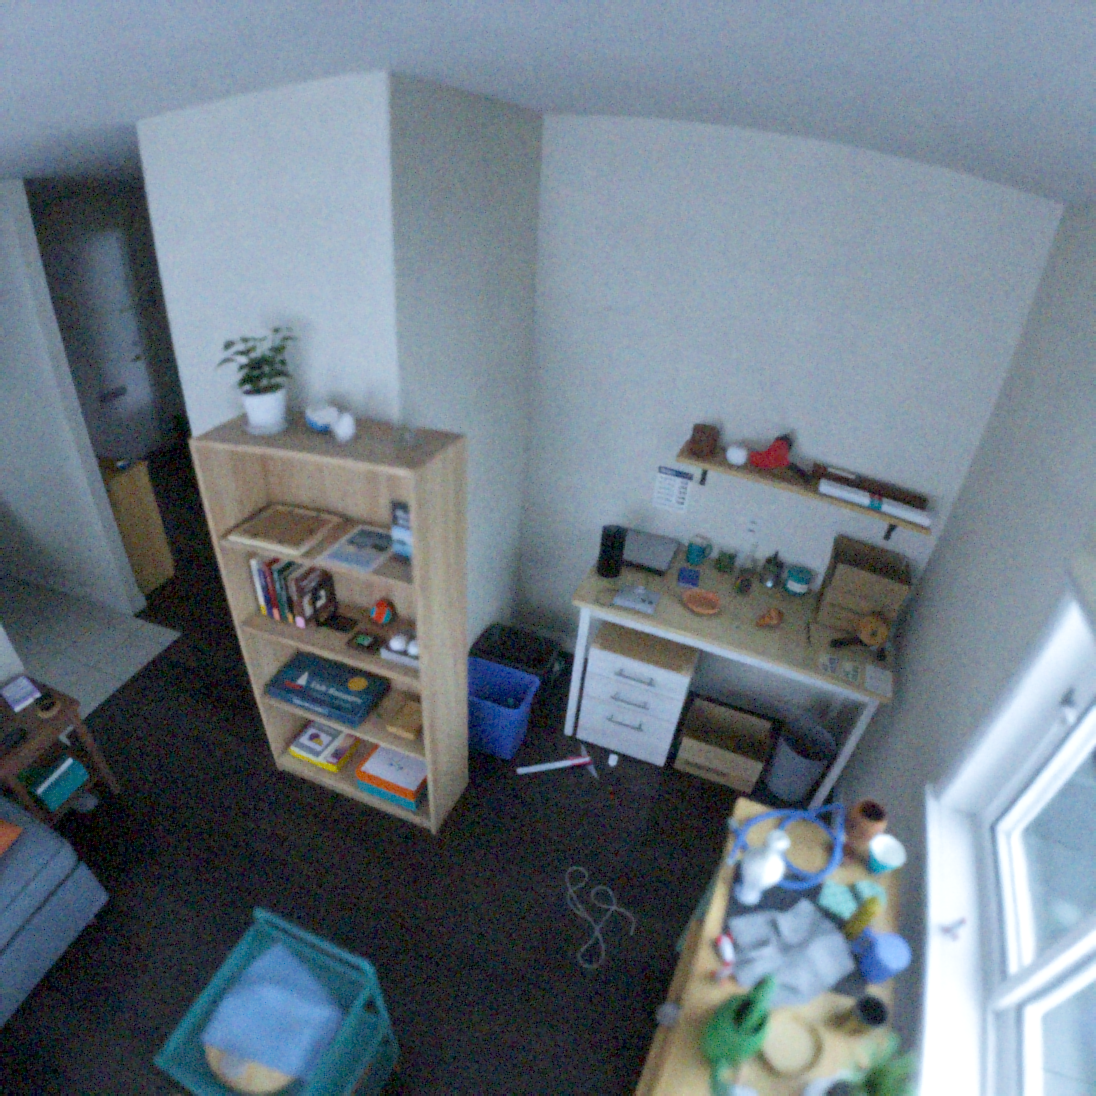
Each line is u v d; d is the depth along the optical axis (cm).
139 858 246.6
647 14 65.4
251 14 63.4
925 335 176.9
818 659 226.2
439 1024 207.3
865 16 50.3
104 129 133.6
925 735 187.1
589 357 236.2
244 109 124.2
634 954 226.7
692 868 252.7
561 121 175.5
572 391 249.2
